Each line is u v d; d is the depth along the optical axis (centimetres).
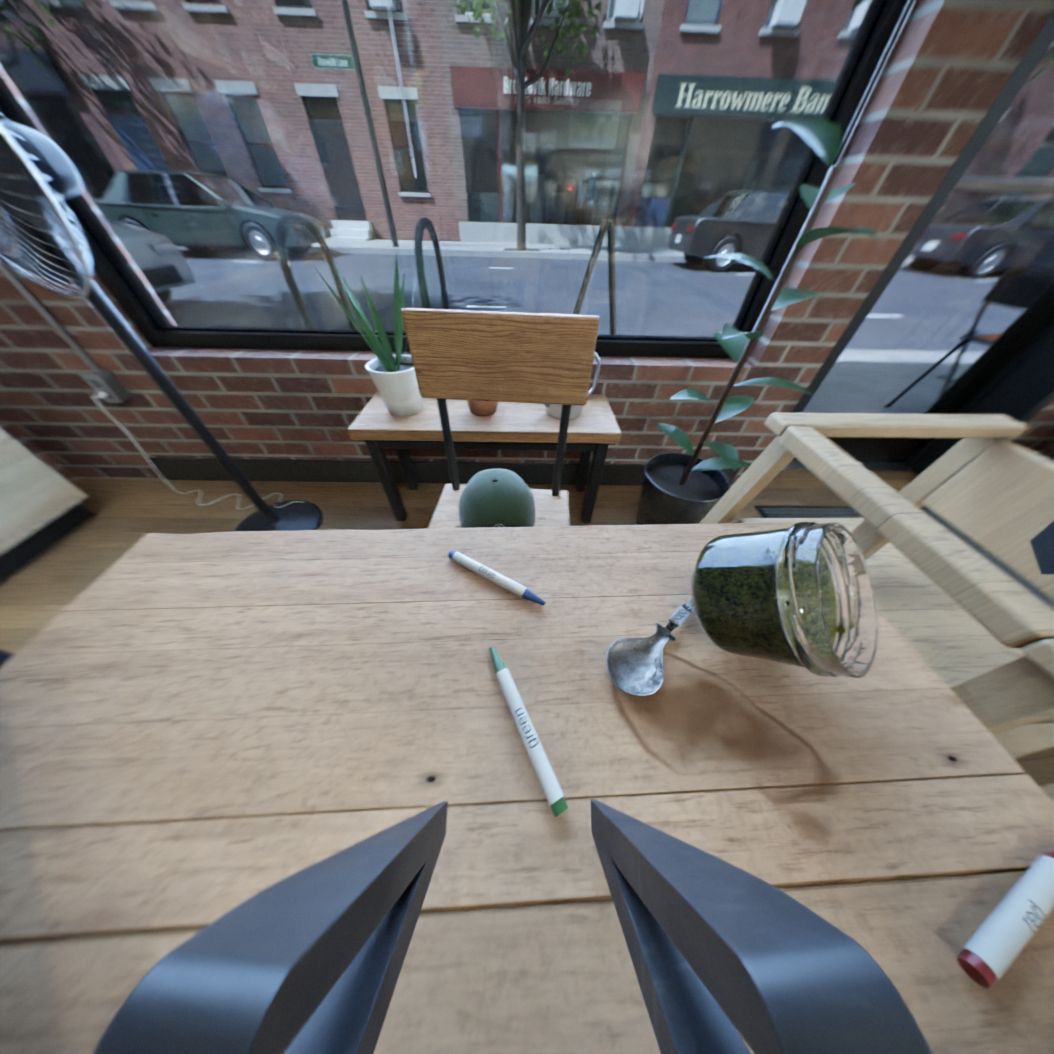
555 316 51.5
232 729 17.7
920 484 54.4
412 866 8.1
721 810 15.8
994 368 136.0
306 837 14.8
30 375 115.8
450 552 26.0
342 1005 6.4
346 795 15.9
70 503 120.2
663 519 115.5
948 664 39.3
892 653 21.6
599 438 103.0
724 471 148.0
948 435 44.3
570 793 16.1
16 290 97.7
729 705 19.1
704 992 6.6
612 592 24.6
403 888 7.6
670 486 115.6
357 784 16.2
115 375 116.0
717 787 16.4
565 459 143.9
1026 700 24.0
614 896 8.7
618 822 9.0
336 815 15.4
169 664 20.1
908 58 70.4
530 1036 11.4
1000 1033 11.6
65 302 100.0
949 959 12.8
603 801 15.9
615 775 16.7
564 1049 11.2
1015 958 12.8
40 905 13.2
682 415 129.0
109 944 12.6
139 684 19.3
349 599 23.7
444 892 13.7
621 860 8.3
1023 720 24.5
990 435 44.5
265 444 137.2
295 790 16.0
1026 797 16.4
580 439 103.2
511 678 19.3
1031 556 42.0
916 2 69.0
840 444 162.6
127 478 149.7
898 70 72.3
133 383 118.1
